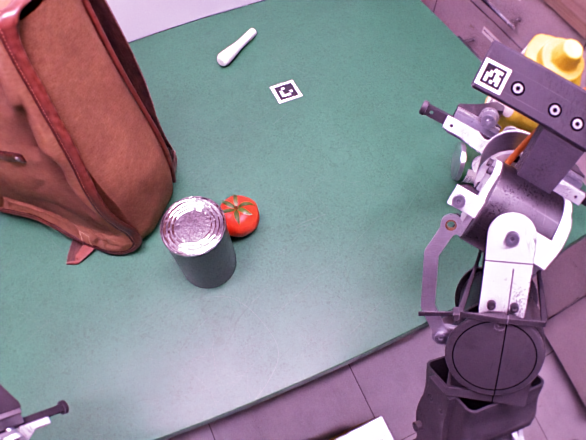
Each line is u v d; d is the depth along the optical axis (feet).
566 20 2.513
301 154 2.244
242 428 4.019
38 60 1.150
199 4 2.721
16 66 1.096
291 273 1.938
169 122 2.375
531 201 0.792
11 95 1.167
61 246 2.027
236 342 1.796
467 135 1.150
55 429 1.616
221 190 2.153
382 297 1.872
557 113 0.726
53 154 1.366
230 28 2.751
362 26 2.731
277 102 2.420
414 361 4.280
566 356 3.754
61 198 1.614
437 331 0.944
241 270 1.951
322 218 2.065
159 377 1.729
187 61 2.610
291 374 1.728
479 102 2.399
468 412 0.902
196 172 2.209
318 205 2.099
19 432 0.959
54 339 1.806
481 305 0.846
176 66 2.593
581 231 1.988
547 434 3.825
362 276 1.922
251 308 1.866
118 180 1.624
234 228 1.920
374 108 2.384
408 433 3.942
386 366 4.269
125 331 1.824
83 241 1.953
